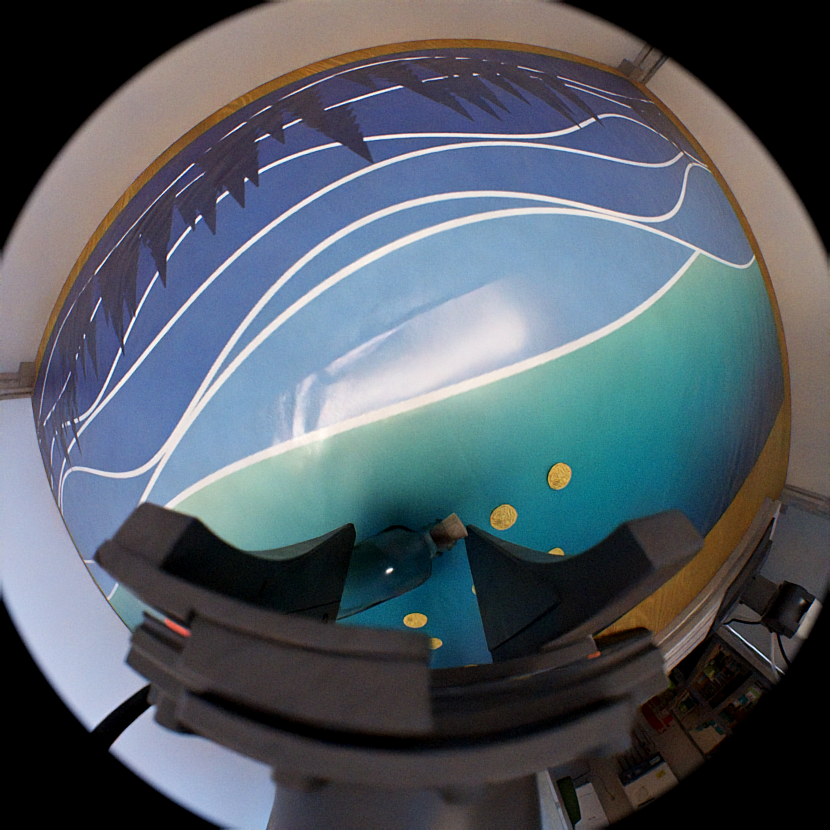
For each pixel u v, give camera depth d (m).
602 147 0.112
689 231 0.122
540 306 0.135
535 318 0.136
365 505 0.148
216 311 0.131
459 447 0.145
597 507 0.153
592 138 0.111
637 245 0.128
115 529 0.152
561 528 0.154
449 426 0.143
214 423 0.141
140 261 0.120
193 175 0.110
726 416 0.148
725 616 0.137
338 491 0.147
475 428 0.144
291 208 0.123
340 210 0.125
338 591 0.101
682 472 0.153
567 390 0.142
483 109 0.110
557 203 0.125
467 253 0.131
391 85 0.103
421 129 0.115
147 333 0.130
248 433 0.142
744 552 0.160
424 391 0.141
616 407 0.144
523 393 0.142
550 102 0.103
